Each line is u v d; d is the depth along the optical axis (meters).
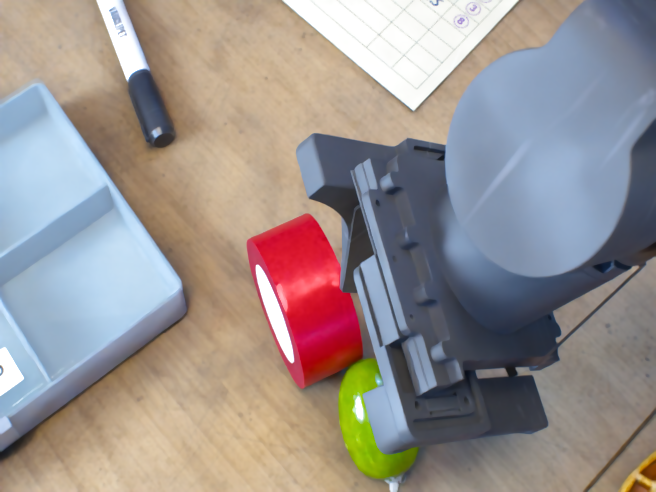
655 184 0.301
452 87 0.773
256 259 0.649
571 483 0.658
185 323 0.697
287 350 0.654
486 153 0.313
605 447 0.668
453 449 0.666
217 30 0.791
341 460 0.662
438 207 0.409
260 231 0.725
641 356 0.692
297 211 0.731
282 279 0.616
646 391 0.683
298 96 0.768
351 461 0.662
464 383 0.418
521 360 0.422
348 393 0.636
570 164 0.297
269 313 0.673
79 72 0.774
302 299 0.614
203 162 0.746
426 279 0.397
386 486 0.656
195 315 0.700
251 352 0.690
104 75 0.774
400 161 0.410
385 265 0.390
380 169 0.409
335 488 0.655
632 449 0.667
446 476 0.659
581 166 0.295
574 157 0.296
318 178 0.415
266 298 0.664
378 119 0.761
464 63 0.782
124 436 0.666
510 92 0.306
